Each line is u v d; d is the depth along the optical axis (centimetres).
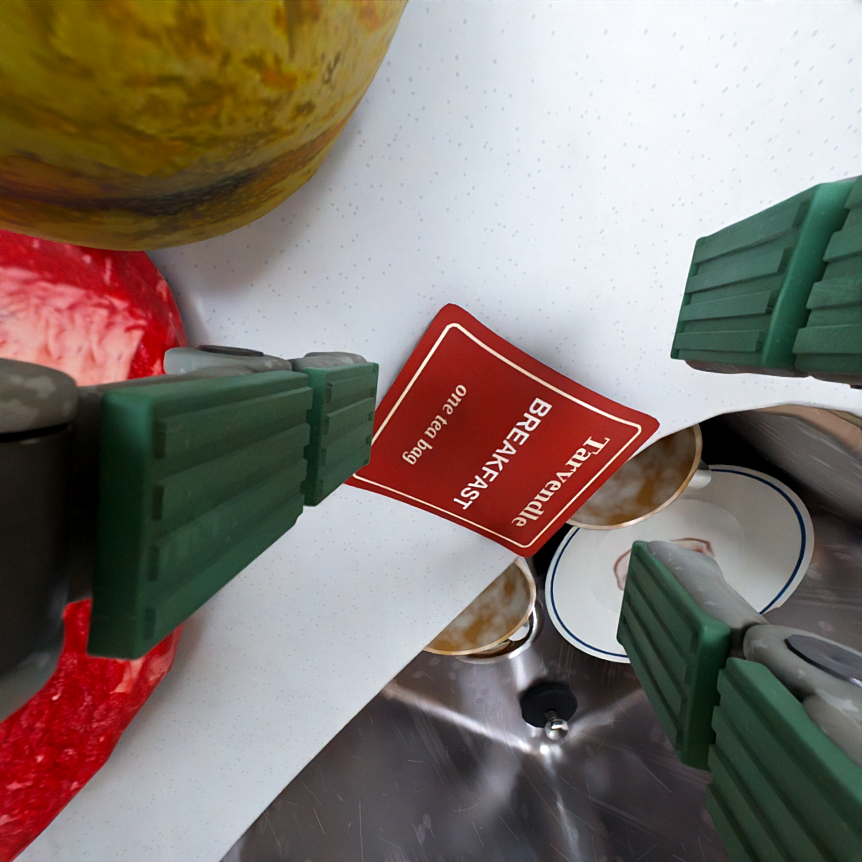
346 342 13.5
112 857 21.9
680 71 11.7
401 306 13.3
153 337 11.4
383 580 17.6
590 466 15.5
